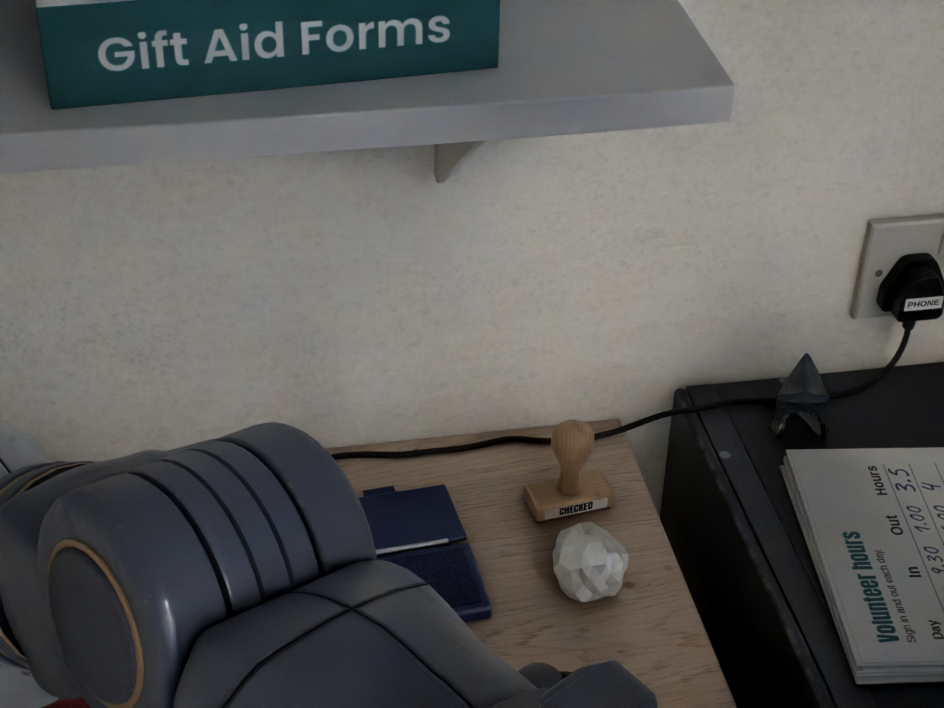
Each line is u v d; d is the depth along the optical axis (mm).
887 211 1237
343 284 1184
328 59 851
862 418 1258
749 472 1204
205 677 360
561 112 858
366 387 1243
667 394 1302
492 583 1147
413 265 1186
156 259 1144
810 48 1142
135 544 371
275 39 837
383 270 1184
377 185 1142
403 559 1146
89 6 803
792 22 1128
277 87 853
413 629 357
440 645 354
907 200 1234
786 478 1193
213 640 362
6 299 1141
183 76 836
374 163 1131
